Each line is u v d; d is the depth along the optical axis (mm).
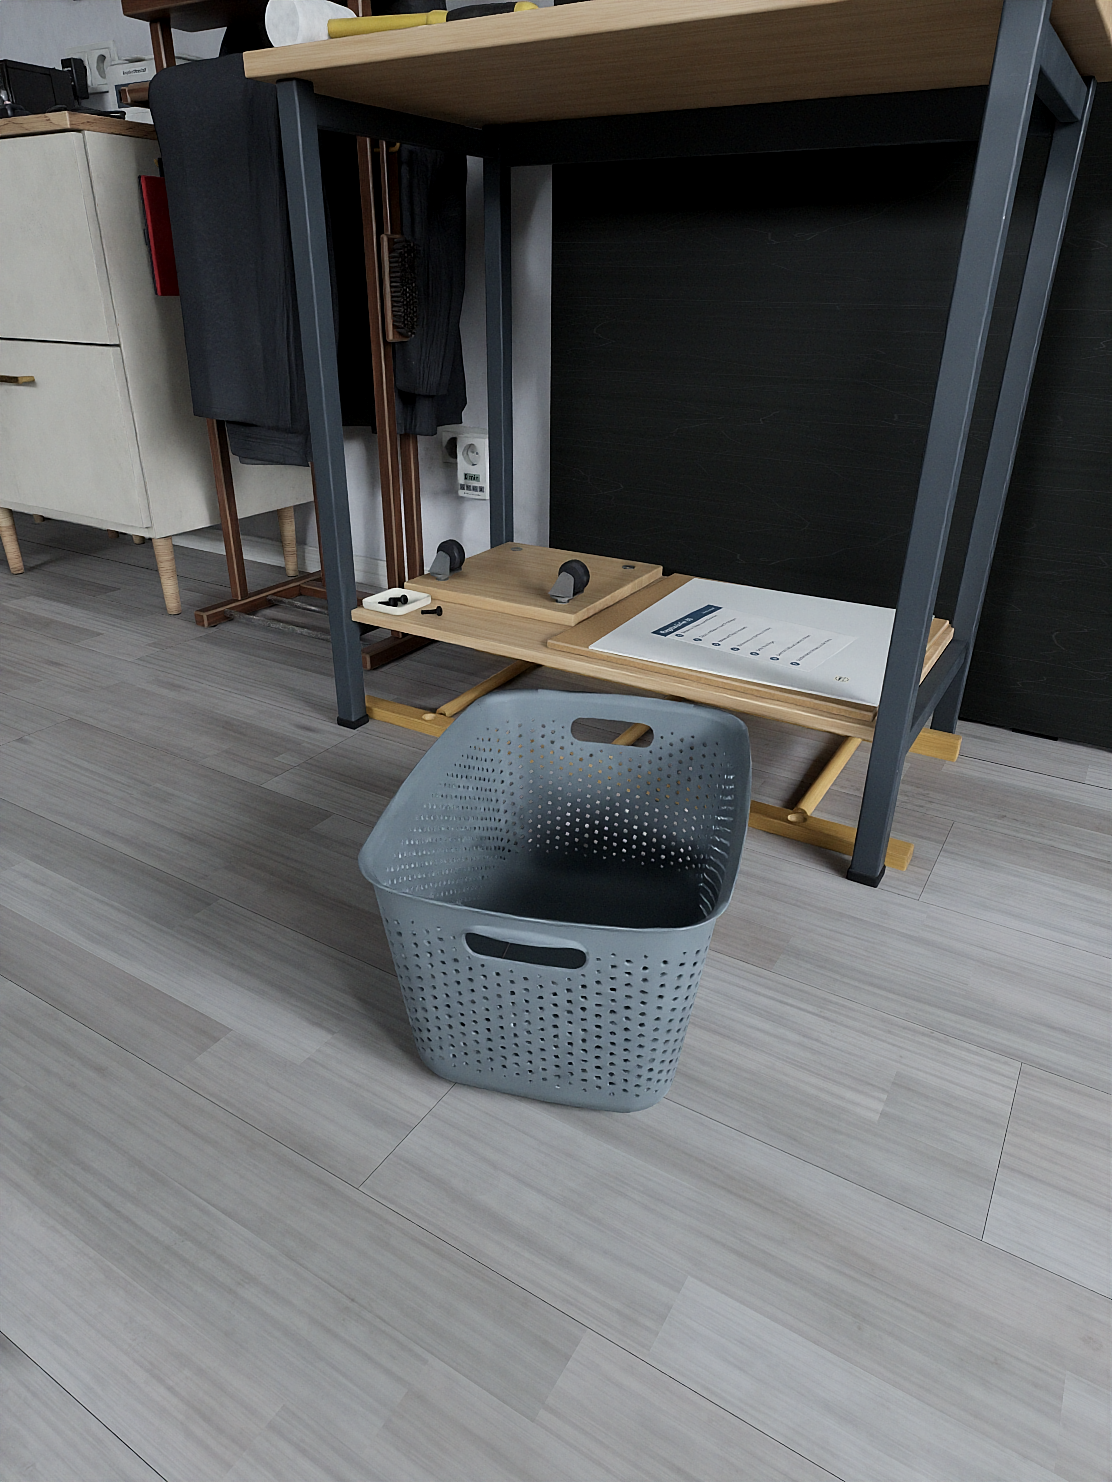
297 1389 555
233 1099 750
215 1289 609
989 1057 797
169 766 1257
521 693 950
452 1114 738
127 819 1134
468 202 1578
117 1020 828
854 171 1212
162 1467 518
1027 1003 857
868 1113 742
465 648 1667
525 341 1619
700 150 1201
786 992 868
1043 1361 573
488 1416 542
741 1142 716
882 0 724
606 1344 580
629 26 811
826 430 1348
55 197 1482
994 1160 704
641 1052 675
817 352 1316
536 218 1527
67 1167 691
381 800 1180
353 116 1107
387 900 657
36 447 1750
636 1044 670
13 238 1569
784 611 1264
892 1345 581
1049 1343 582
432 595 1341
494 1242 640
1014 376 1110
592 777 967
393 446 1480
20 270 1589
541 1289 611
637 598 1320
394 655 1599
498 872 978
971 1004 856
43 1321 590
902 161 1181
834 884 1024
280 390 1392
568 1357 573
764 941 935
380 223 1346
